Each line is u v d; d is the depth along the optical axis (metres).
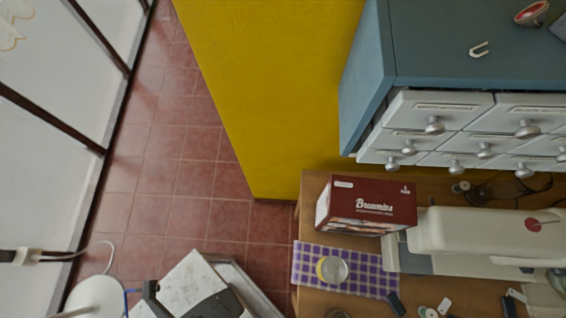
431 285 0.788
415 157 0.446
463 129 0.352
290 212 1.638
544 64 0.290
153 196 1.697
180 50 2.111
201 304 0.534
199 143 1.819
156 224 1.634
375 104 0.342
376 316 0.764
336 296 0.786
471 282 0.788
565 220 0.564
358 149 0.498
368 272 0.804
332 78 0.541
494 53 0.297
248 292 1.351
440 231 0.564
